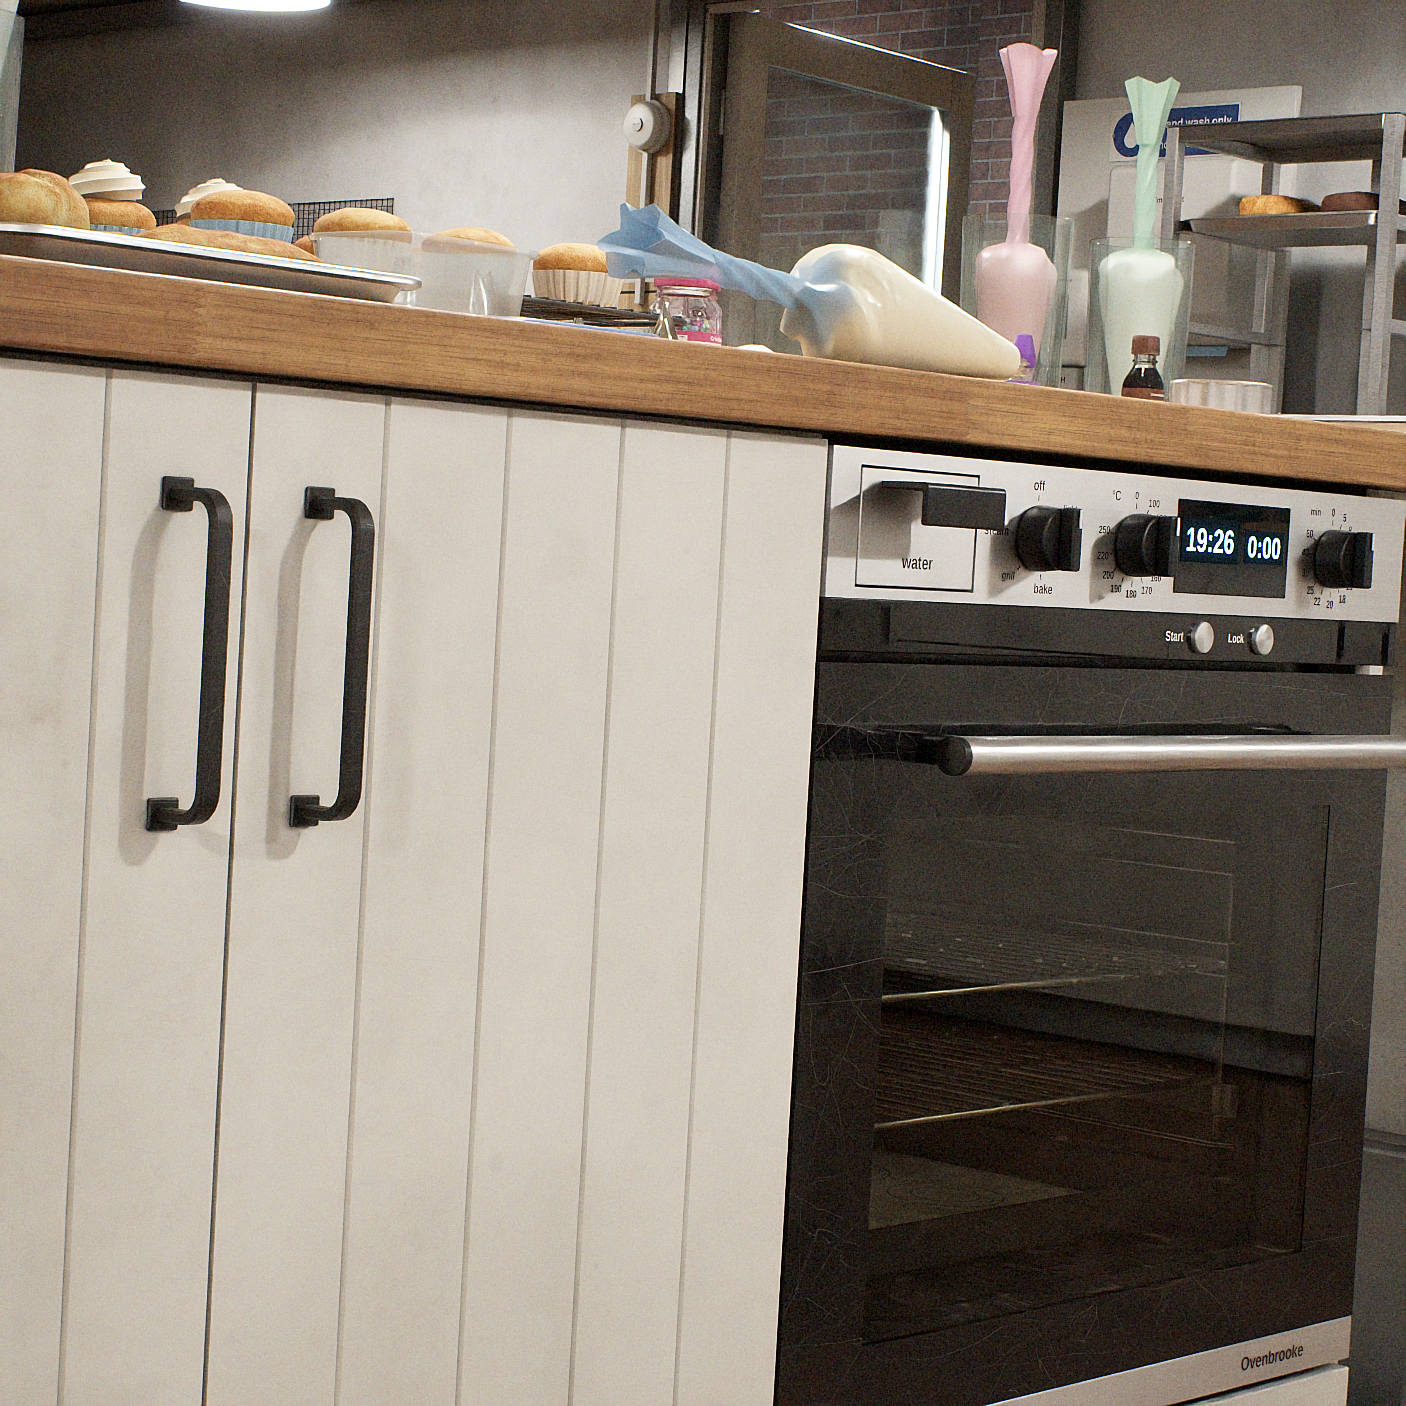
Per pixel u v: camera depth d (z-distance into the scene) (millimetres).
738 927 1738
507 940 1613
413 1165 1578
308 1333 1536
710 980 1725
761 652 1736
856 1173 1825
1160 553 1955
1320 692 2140
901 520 1812
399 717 1551
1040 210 6491
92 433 1410
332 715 1520
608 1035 1671
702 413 1668
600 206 7424
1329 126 5371
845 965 1805
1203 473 2088
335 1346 1549
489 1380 1626
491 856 1601
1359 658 2172
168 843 1455
